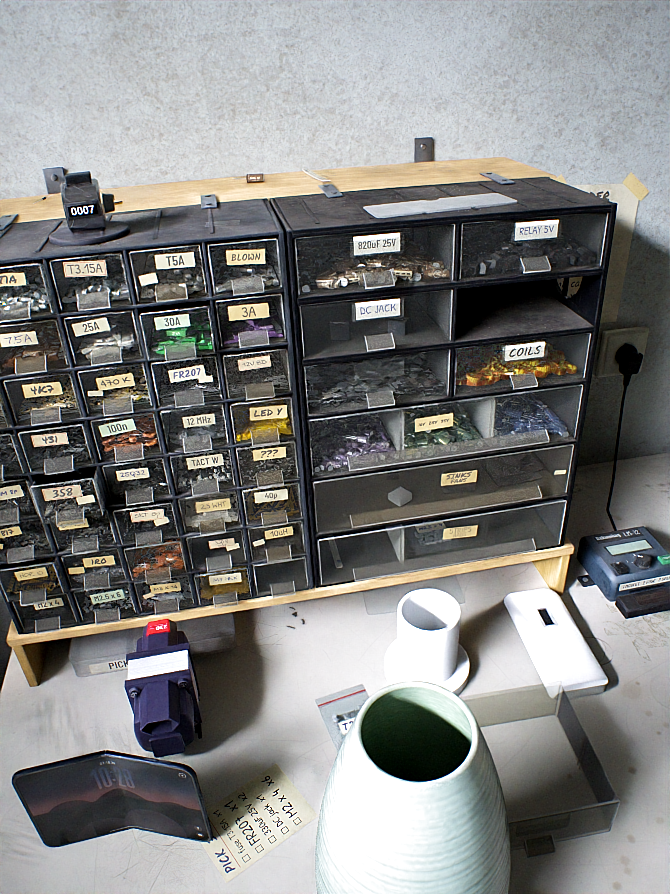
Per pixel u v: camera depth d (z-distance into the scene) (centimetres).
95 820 62.9
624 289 102.7
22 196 80.4
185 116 79.5
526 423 77.4
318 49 78.6
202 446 68.6
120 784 61.2
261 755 71.6
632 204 95.7
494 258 64.8
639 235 98.6
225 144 82.0
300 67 79.2
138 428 68.6
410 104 83.6
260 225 60.8
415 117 84.5
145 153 80.7
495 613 87.8
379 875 39.0
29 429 67.4
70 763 58.4
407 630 73.5
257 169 84.2
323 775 69.3
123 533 71.9
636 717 73.2
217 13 74.7
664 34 84.7
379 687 78.6
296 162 84.6
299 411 69.9
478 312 74.1
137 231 61.3
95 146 79.3
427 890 38.6
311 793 67.7
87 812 62.1
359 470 73.4
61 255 56.1
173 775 58.4
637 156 92.4
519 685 77.9
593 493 109.2
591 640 83.1
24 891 59.9
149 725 67.4
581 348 72.8
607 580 87.3
